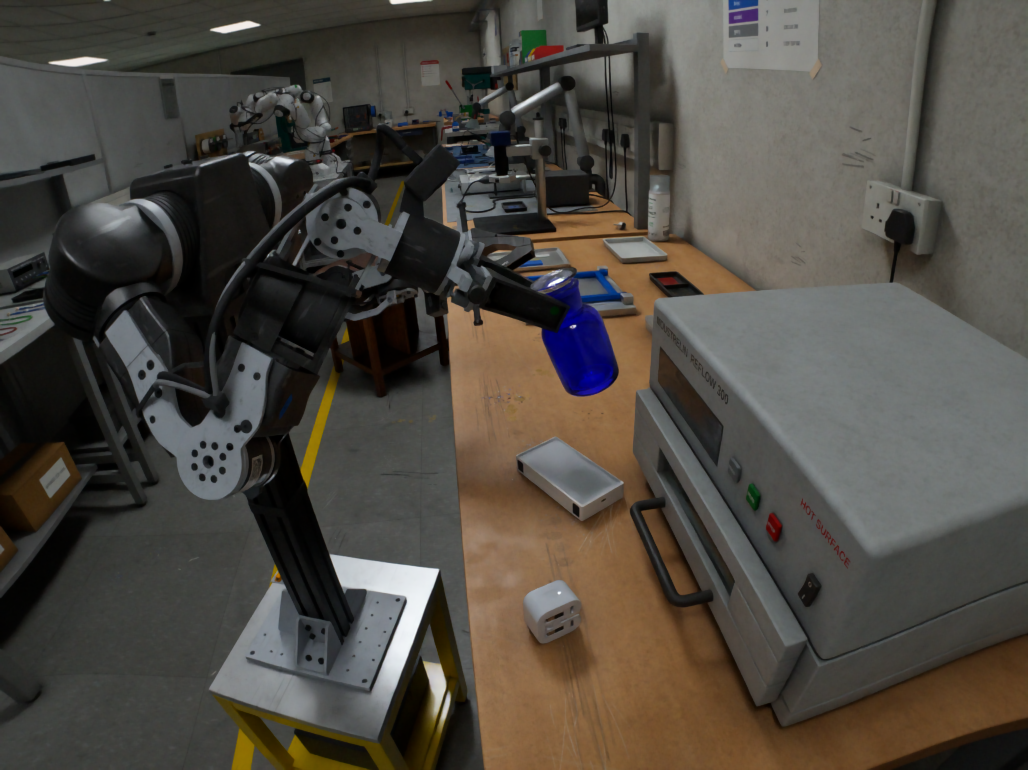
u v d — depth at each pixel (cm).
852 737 38.2
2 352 115.6
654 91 177.6
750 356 50.9
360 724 73.9
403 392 258.7
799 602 37.5
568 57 189.2
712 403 51.5
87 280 37.7
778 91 107.4
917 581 31.5
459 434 84.2
